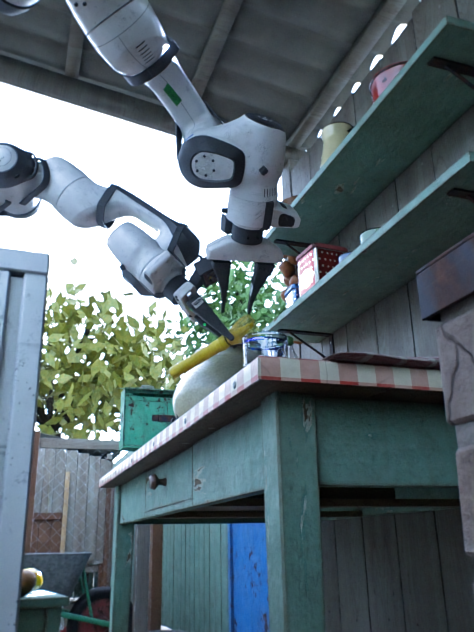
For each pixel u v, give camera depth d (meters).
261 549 2.823
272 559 0.742
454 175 1.216
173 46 1.021
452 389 0.399
